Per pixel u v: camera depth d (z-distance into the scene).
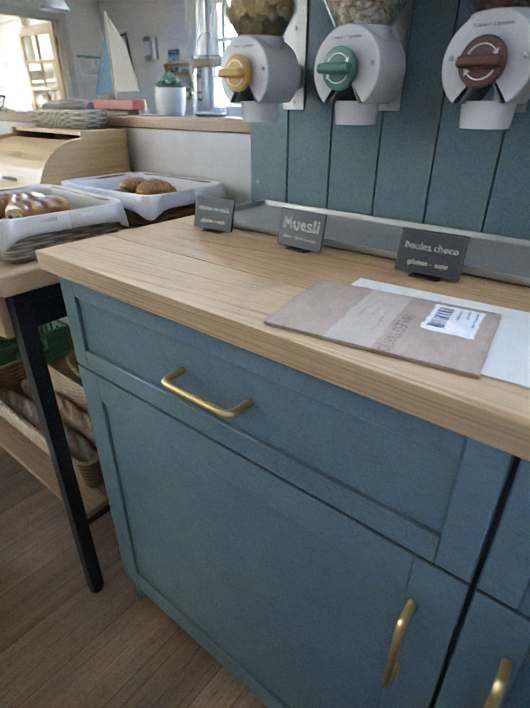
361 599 0.566
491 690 0.430
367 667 0.613
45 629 1.076
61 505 1.408
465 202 0.765
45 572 1.207
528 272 0.612
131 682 0.978
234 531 0.701
